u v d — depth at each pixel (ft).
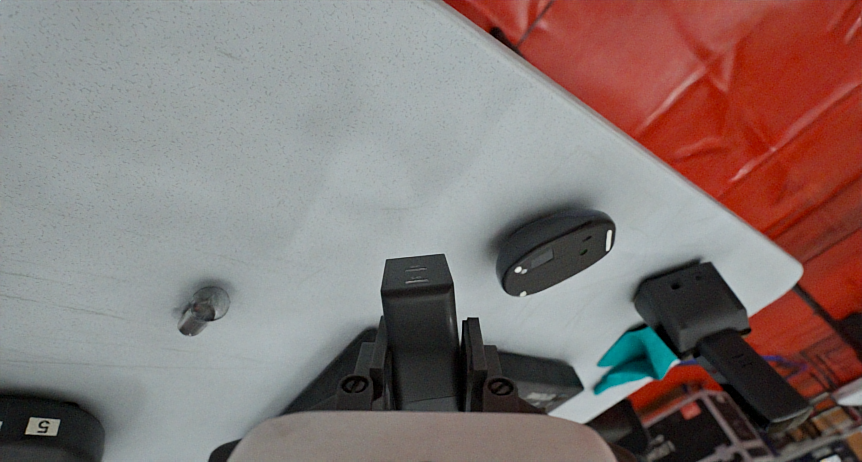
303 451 0.358
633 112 4.296
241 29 0.612
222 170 0.759
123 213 0.762
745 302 2.031
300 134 0.754
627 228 1.271
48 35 0.554
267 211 0.851
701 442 11.502
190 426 1.355
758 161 5.554
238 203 0.818
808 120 5.242
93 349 0.984
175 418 1.296
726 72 4.277
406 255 1.067
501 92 0.813
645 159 1.077
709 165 5.302
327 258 0.994
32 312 0.860
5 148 0.634
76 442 1.030
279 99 0.700
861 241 8.665
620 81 3.971
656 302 1.463
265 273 0.970
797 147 5.588
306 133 0.756
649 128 4.525
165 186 0.749
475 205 1.012
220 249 0.884
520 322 1.496
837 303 11.389
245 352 1.160
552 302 1.460
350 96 0.732
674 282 1.489
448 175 0.922
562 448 0.372
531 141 0.921
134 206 0.759
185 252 0.863
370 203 0.914
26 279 0.802
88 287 0.855
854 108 5.345
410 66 0.725
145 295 0.913
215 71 0.641
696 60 4.055
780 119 5.066
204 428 1.389
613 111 4.209
